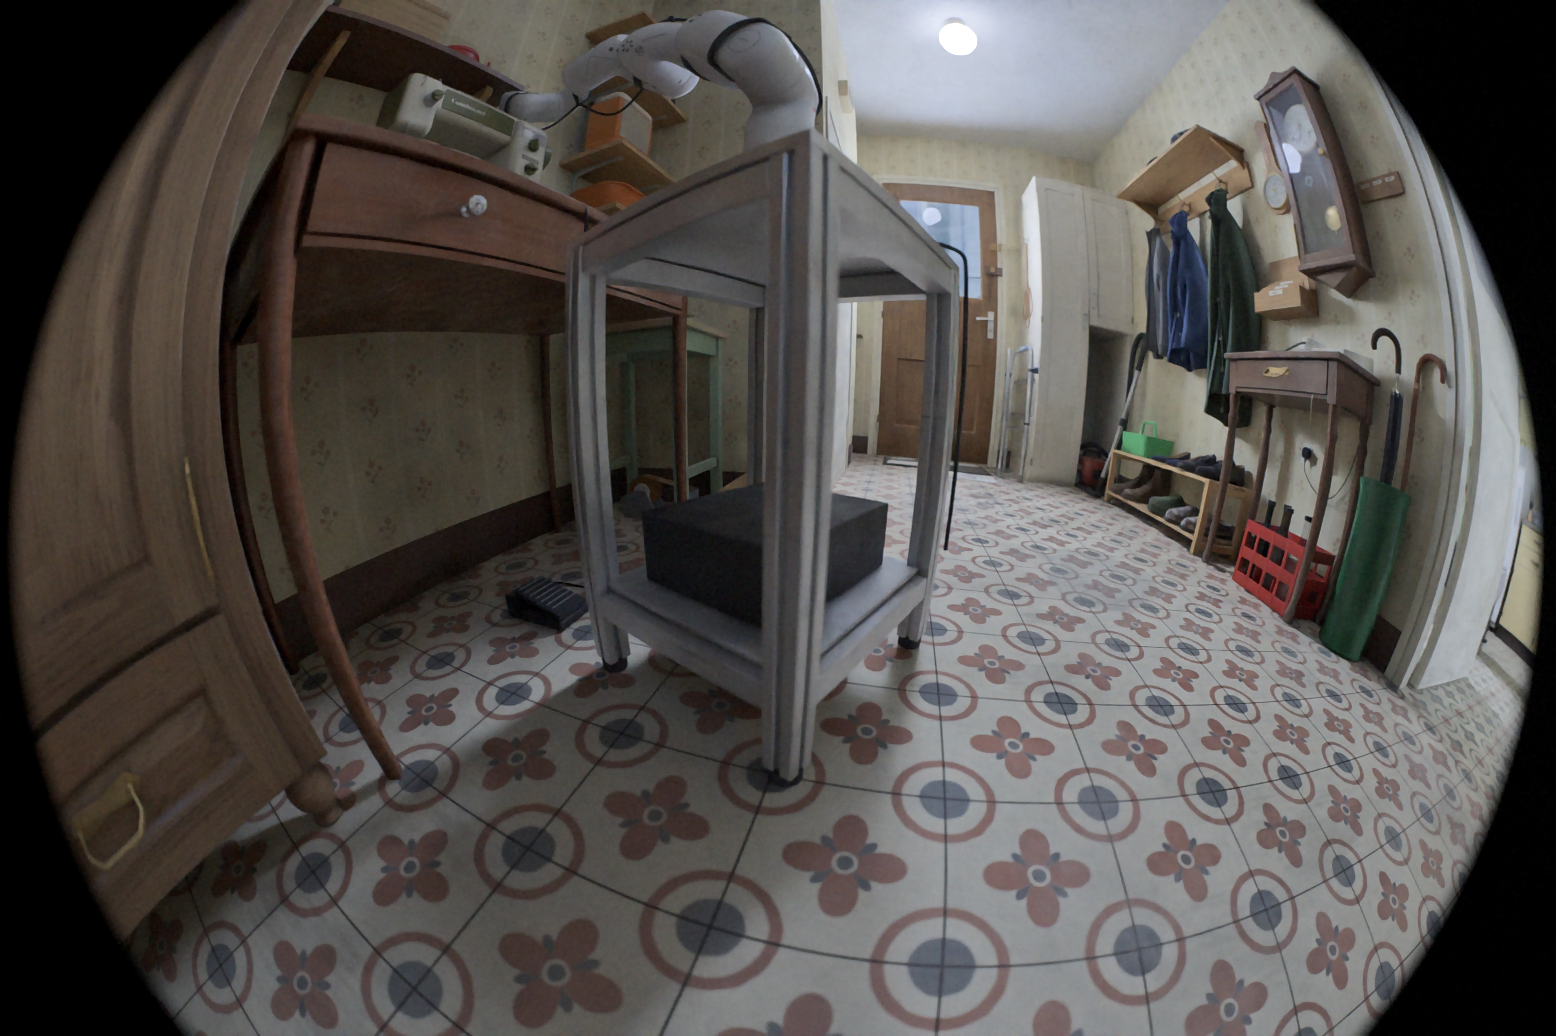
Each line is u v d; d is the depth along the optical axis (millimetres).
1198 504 1417
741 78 335
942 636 751
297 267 203
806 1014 203
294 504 245
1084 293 1932
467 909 243
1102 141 1528
